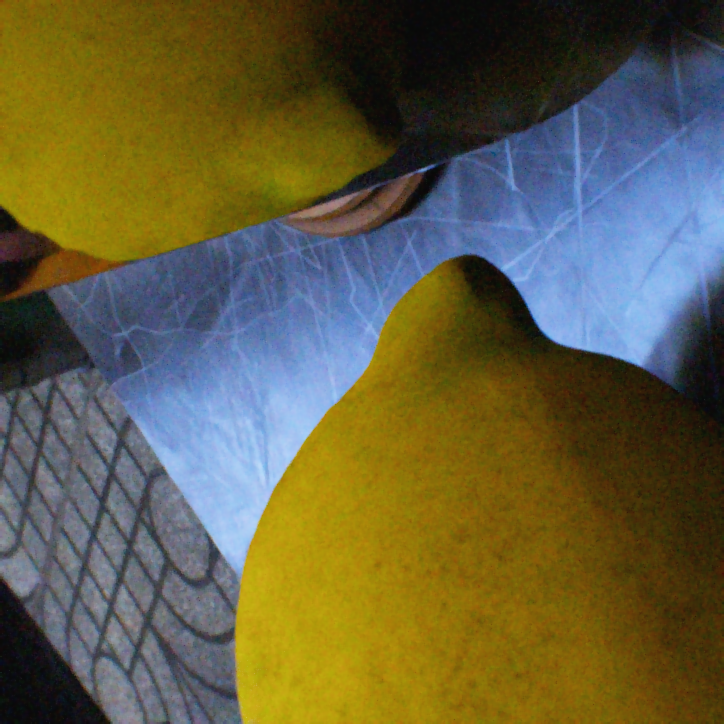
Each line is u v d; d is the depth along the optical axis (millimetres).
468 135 238
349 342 328
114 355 404
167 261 372
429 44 210
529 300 284
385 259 312
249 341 356
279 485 240
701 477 225
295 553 229
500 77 228
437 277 241
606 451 221
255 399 360
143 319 388
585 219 269
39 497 2489
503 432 223
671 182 252
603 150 261
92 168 195
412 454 224
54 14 169
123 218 207
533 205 277
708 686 213
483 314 237
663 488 220
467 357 234
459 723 212
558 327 281
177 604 2245
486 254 289
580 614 212
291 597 228
